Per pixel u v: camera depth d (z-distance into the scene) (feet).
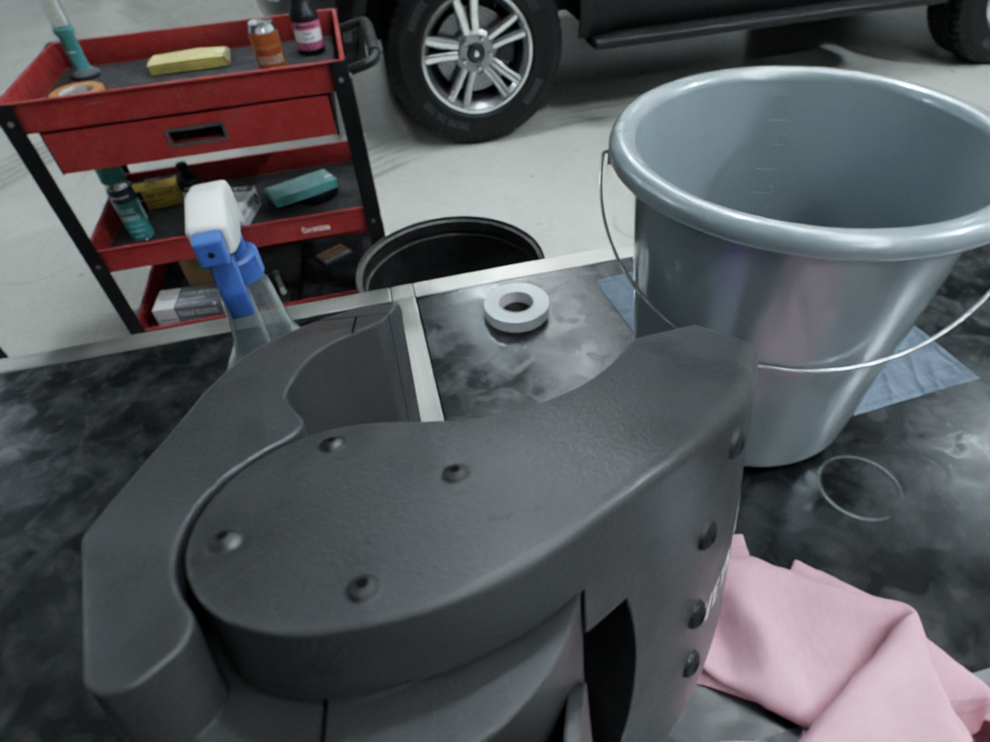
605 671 0.382
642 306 1.741
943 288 2.461
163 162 9.918
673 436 0.315
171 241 5.305
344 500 0.290
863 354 1.493
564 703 0.280
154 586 0.253
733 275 1.377
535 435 0.323
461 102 9.374
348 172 6.451
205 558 0.264
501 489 0.288
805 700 1.372
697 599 0.396
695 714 1.420
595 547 0.278
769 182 1.972
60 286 7.576
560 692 0.271
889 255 1.170
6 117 4.383
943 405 2.034
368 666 0.240
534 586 0.257
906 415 2.012
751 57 11.965
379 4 9.139
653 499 0.299
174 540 0.275
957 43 10.728
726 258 1.359
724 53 12.192
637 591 0.323
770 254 1.294
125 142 4.710
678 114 1.775
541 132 10.027
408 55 8.650
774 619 1.485
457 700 0.246
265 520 0.282
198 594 0.247
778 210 2.017
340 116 10.893
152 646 0.228
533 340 2.360
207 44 5.622
